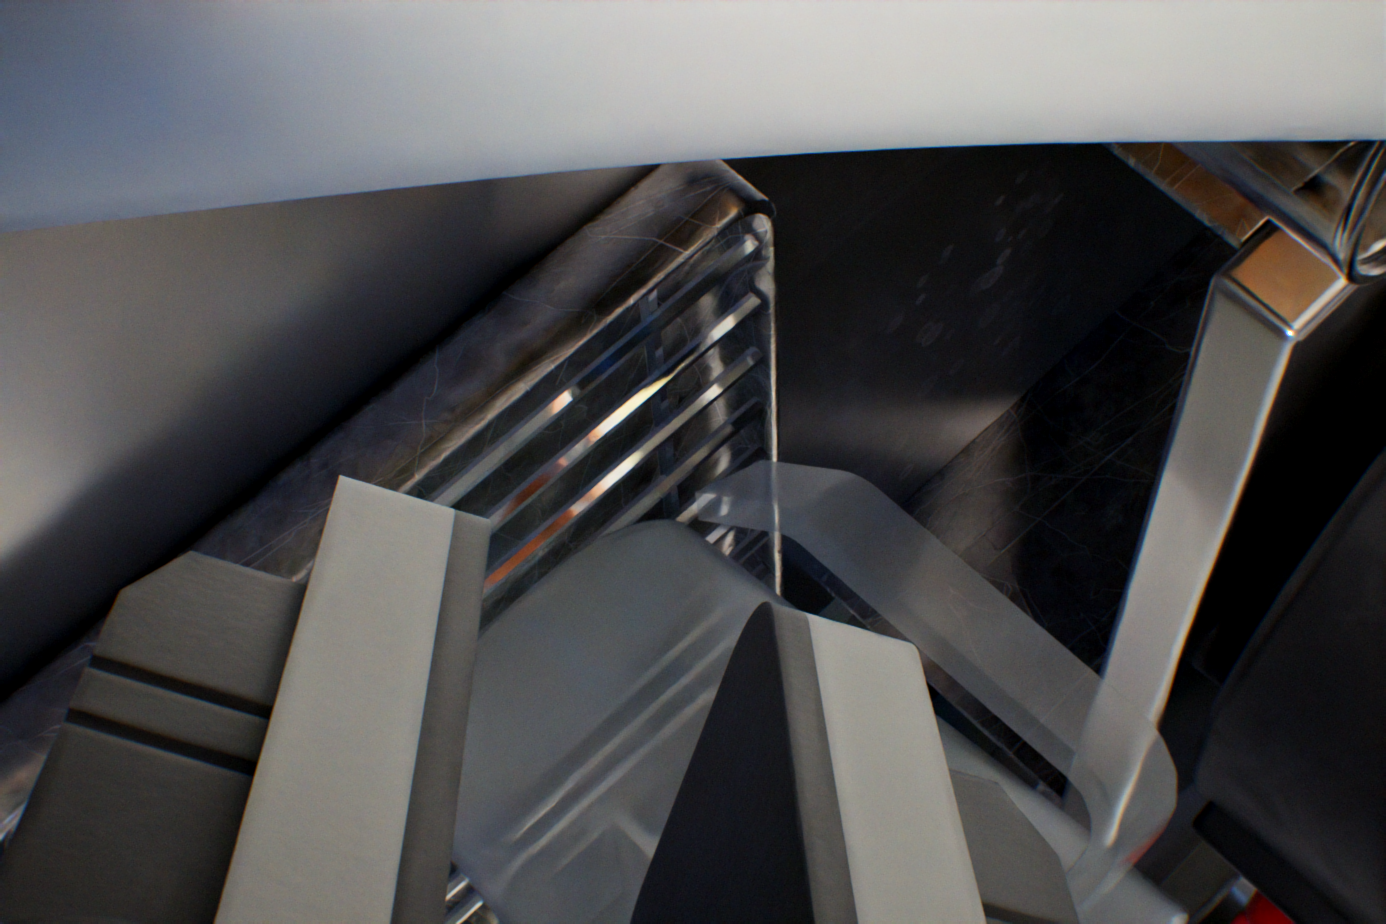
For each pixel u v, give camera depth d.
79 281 0.346
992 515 0.708
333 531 0.089
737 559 0.577
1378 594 0.454
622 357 0.453
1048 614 0.691
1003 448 0.719
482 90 0.176
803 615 0.097
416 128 0.181
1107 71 0.174
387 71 0.173
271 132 0.181
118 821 0.074
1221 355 0.412
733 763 0.095
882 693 0.093
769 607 0.097
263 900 0.066
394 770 0.075
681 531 0.515
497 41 0.171
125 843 0.073
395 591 0.086
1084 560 0.699
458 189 0.408
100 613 0.413
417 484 0.462
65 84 0.173
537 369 0.429
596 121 0.182
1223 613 0.513
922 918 0.077
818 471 0.469
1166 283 0.745
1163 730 0.560
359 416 0.427
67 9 0.167
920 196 0.562
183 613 0.088
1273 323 0.393
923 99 0.179
